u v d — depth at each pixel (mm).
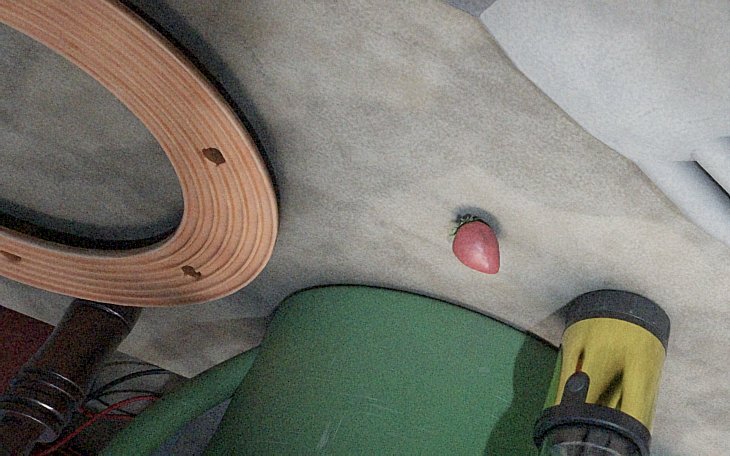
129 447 427
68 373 487
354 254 476
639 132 350
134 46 360
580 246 448
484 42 361
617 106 340
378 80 383
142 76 369
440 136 403
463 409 461
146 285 488
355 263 482
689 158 367
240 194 418
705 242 434
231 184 416
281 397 445
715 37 313
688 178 370
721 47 316
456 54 367
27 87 412
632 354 446
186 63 364
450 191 430
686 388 534
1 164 456
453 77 376
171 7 367
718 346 498
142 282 483
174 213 469
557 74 334
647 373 447
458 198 433
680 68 322
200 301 490
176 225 476
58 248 472
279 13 363
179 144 398
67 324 503
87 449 2096
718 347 498
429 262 473
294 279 500
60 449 2058
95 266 477
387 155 417
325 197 444
